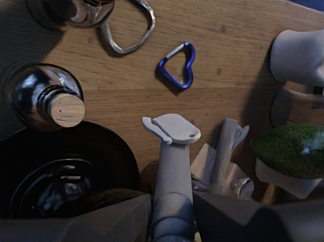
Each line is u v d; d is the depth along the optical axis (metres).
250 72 0.354
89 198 0.144
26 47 0.194
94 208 0.135
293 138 0.301
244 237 0.054
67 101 0.121
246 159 0.395
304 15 0.399
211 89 0.317
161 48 0.263
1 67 0.187
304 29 0.408
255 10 0.331
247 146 0.389
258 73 0.365
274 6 0.352
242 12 0.319
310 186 0.385
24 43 0.192
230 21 0.310
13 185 0.205
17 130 0.203
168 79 0.276
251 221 0.050
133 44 0.244
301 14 0.393
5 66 0.189
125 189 0.158
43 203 0.207
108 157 0.250
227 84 0.332
